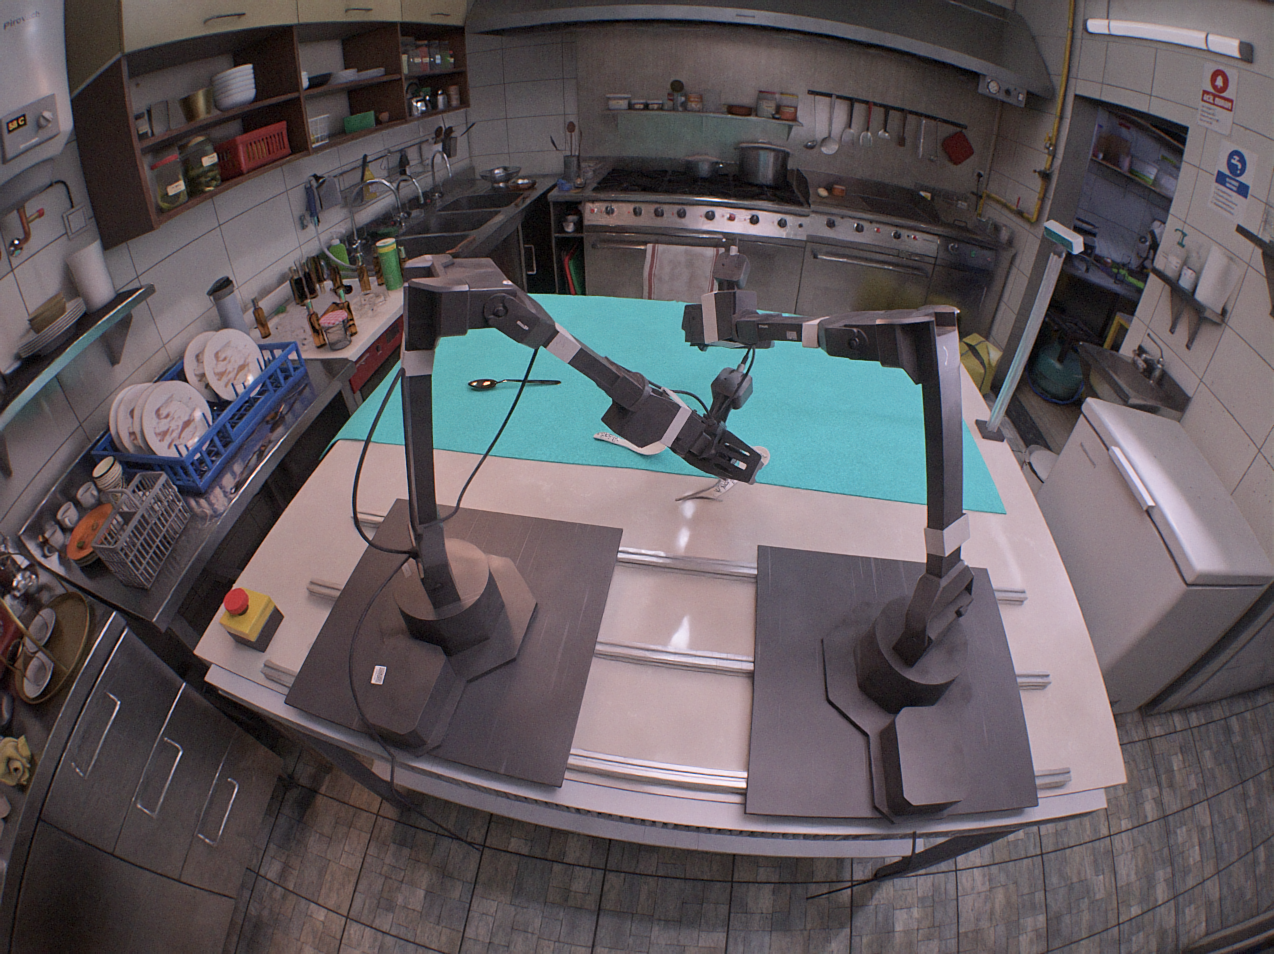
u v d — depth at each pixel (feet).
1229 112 2.124
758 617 2.200
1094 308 8.622
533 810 3.581
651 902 3.634
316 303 5.449
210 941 2.290
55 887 1.100
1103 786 1.513
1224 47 1.594
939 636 1.619
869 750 1.729
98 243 2.494
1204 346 3.700
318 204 5.787
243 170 3.703
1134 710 4.358
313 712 1.807
